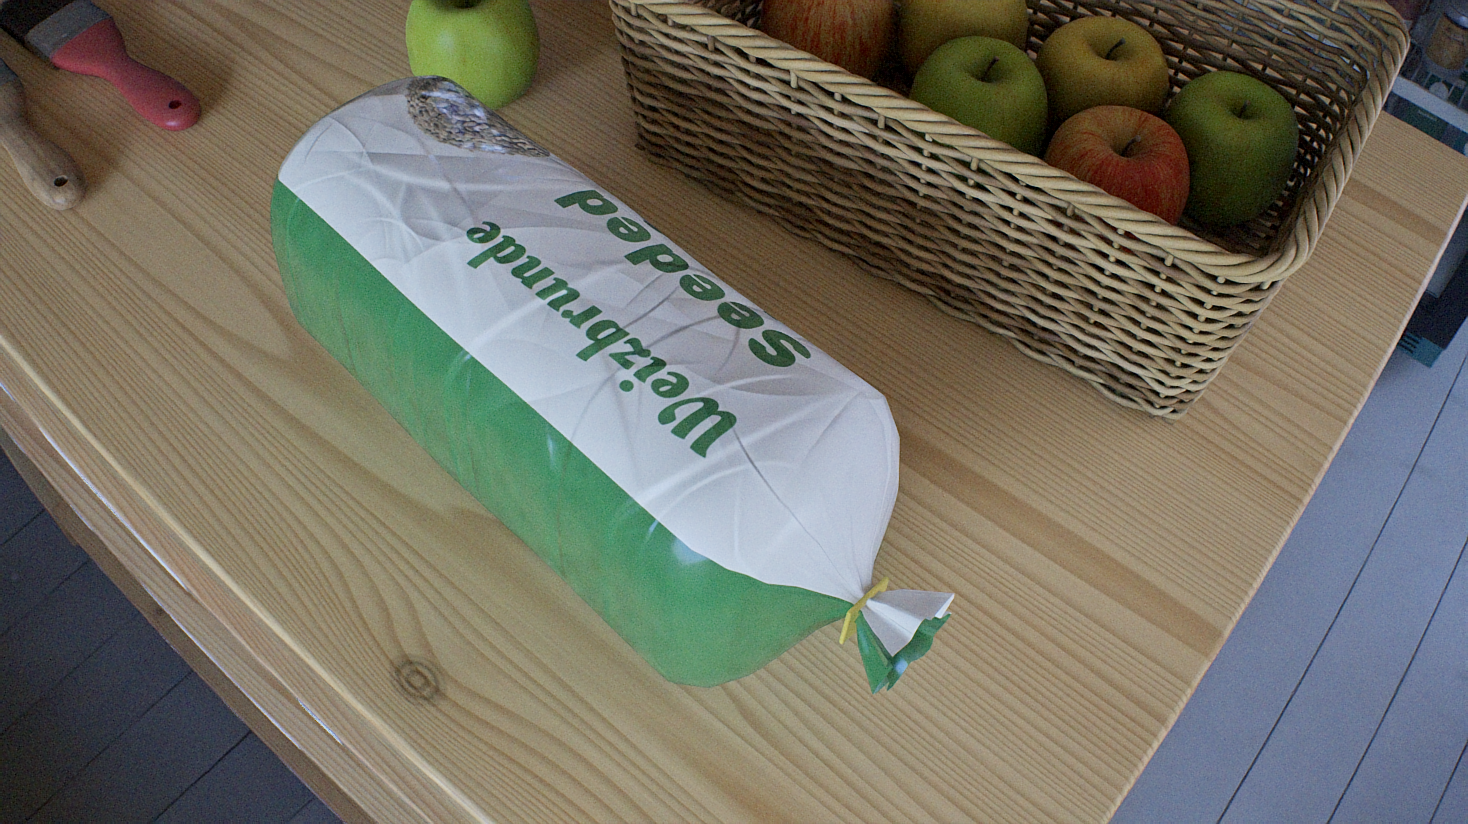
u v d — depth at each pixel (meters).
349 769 1.069
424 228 0.493
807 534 0.433
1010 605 0.534
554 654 0.515
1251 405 0.602
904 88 0.731
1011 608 0.533
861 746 0.494
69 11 0.758
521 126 0.712
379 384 0.541
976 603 0.534
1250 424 0.595
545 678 0.509
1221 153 0.625
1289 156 0.628
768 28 0.697
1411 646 1.686
